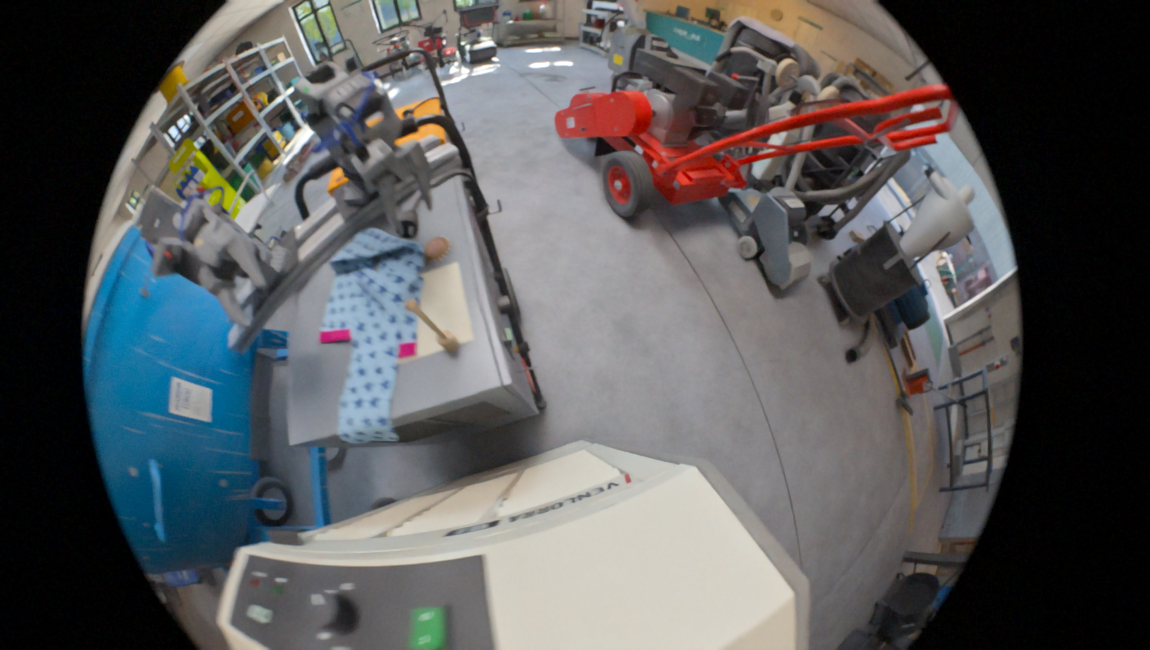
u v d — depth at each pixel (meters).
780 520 0.735
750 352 1.001
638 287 1.103
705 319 1.054
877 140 0.253
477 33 2.247
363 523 0.283
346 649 0.055
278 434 0.855
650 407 0.933
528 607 0.096
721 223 1.261
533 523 0.160
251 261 0.144
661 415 0.922
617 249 1.172
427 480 0.839
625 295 1.089
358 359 0.297
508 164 1.410
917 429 0.739
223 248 0.118
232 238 0.124
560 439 0.899
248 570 0.078
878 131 0.150
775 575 0.070
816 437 0.849
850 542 0.599
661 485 0.146
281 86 1.340
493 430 0.909
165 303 0.123
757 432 0.882
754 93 0.906
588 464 0.349
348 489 0.803
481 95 1.900
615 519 0.135
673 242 1.196
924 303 0.664
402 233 0.362
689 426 0.904
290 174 1.610
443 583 0.109
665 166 0.833
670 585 0.090
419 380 0.300
